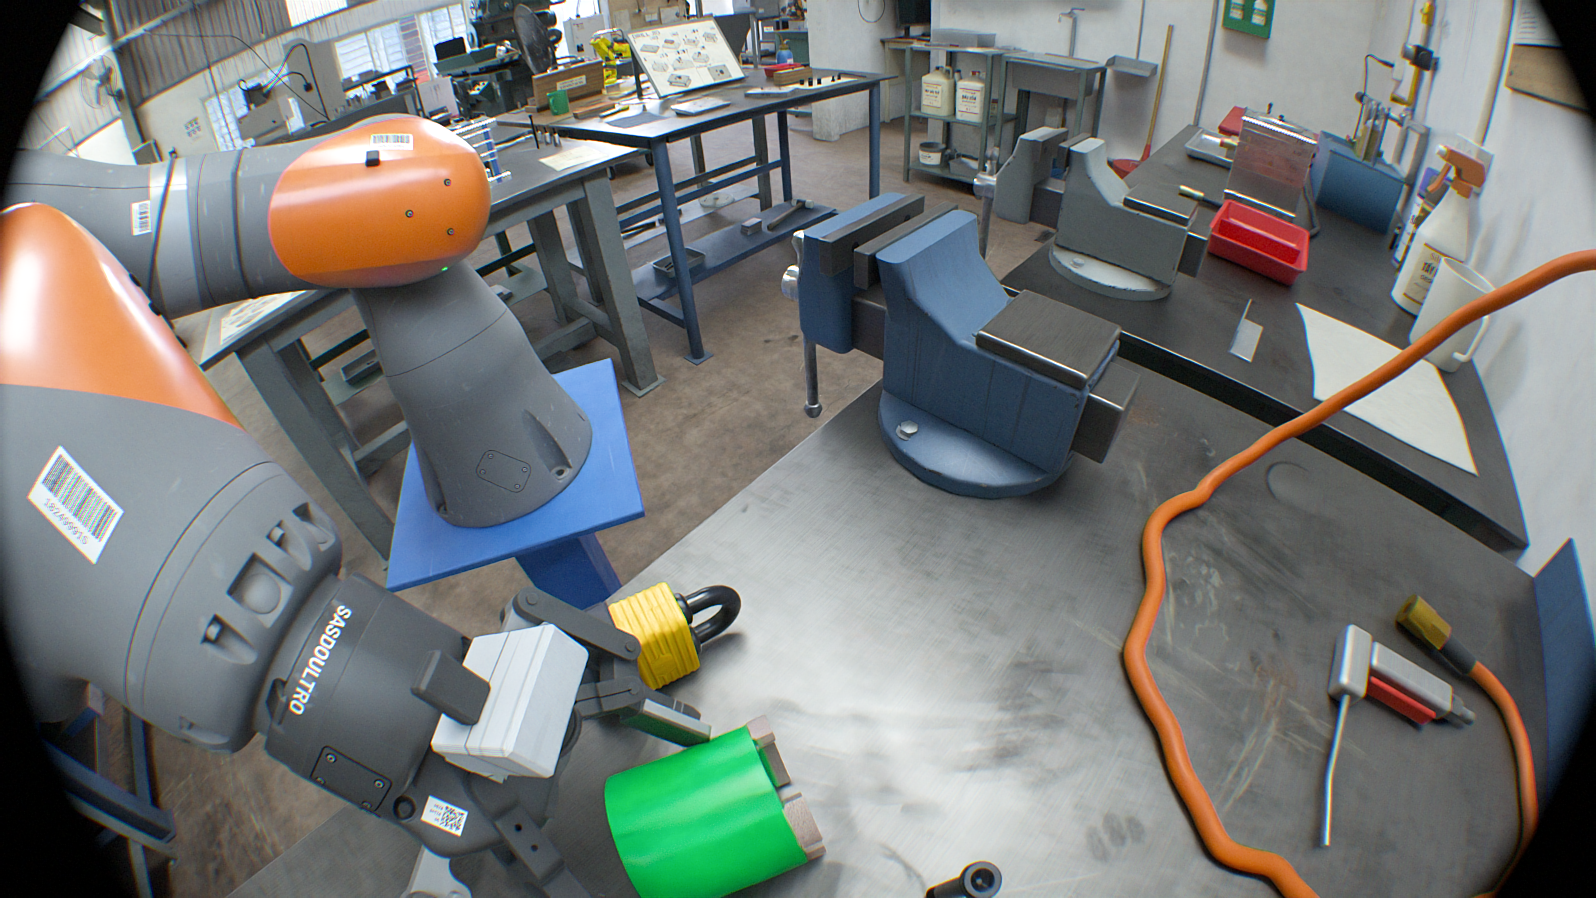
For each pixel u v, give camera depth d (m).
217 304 0.318
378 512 1.289
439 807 0.136
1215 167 1.076
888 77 2.035
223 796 0.759
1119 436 0.439
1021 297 0.400
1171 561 0.344
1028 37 2.805
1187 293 0.619
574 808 0.247
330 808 0.824
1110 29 2.466
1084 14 2.509
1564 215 0.274
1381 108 0.721
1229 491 0.384
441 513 0.605
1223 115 2.309
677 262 1.761
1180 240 0.550
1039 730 0.271
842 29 3.882
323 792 0.848
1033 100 3.019
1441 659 0.236
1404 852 0.156
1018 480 0.391
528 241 3.060
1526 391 0.343
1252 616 0.302
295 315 0.961
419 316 0.513
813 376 0.584
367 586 0.150
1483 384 0.456
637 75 1.939
